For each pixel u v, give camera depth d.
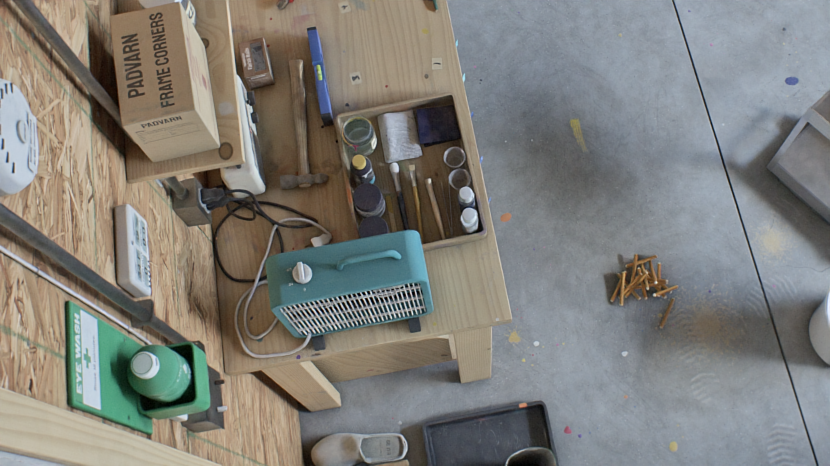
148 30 1.528
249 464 2.117
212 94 1.649
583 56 3.292
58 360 1.191
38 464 1.075
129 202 1.592
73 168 1.362
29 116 1.135
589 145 3.168
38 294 1.167
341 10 2.358
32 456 1.054
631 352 2.909
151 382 1.358
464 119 2.236
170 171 1.598
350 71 2.295
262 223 2.159
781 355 2.889
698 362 2.890
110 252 1.454
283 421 2.609
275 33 2.341
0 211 1.034
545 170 3.141
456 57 2.298
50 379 1.157
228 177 2.061
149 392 1.362
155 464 1.429
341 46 2.321
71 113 1.394
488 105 3.236
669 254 3.019
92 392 1.259
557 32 3.331
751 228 3.041
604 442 2.814
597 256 3.025
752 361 2.885
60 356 1.199
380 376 2.910
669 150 3.151
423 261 1.826
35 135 1.143
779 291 2.962
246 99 2.188
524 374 2.896
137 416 1.419
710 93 3.222
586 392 2.870
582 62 3.284
